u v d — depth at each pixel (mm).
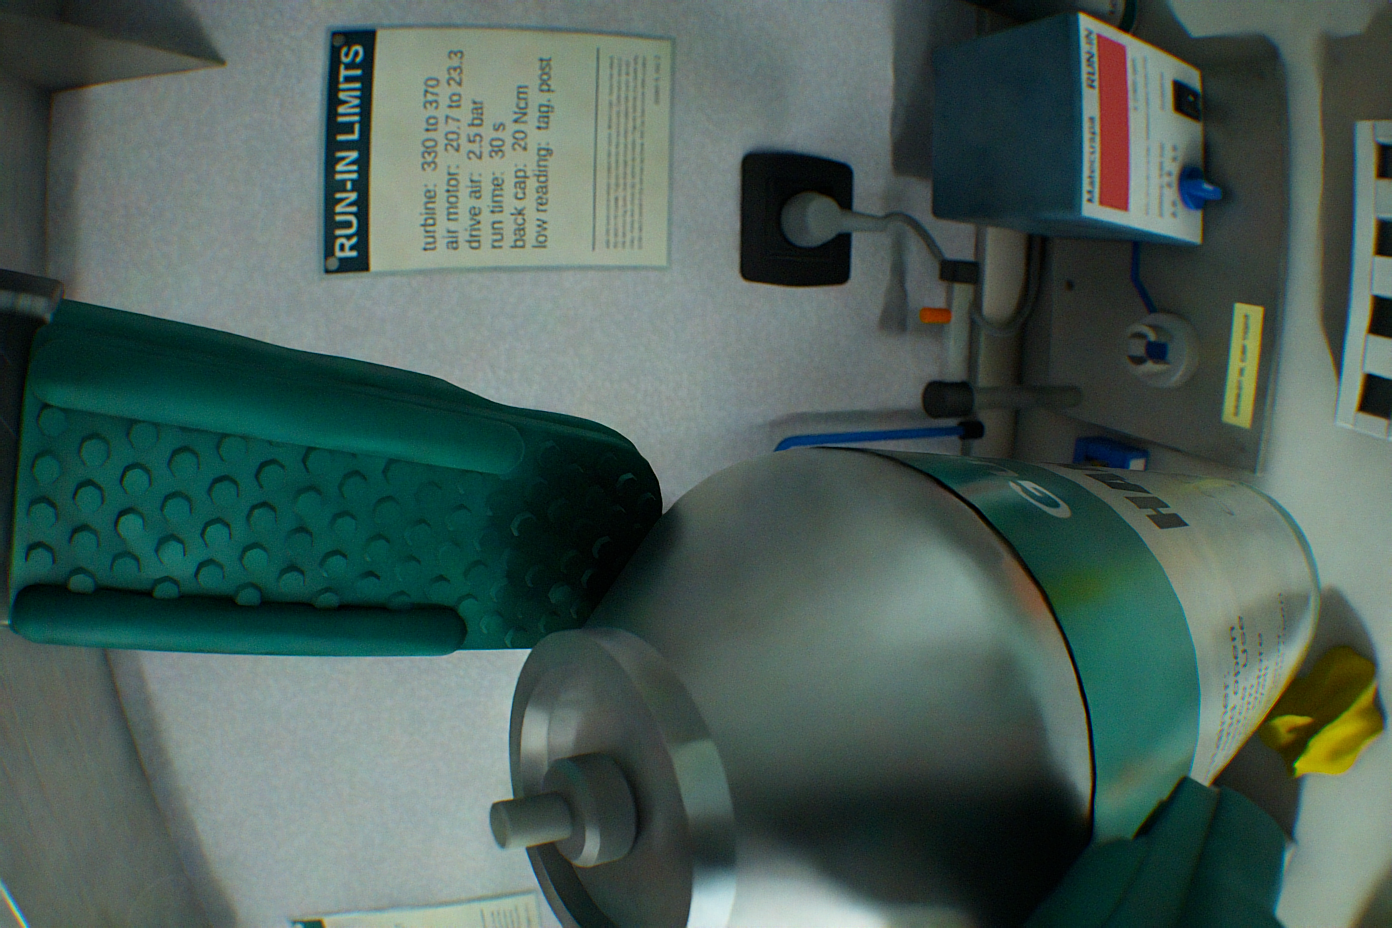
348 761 485
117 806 364
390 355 431
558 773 61
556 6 407
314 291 405
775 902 51
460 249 426
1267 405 363
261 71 357
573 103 424
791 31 460
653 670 57
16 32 206
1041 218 378
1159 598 70
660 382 496
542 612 91
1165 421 440
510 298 448
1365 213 268
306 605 69
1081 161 341
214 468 58
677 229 473
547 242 443
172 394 51
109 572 54
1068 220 365
